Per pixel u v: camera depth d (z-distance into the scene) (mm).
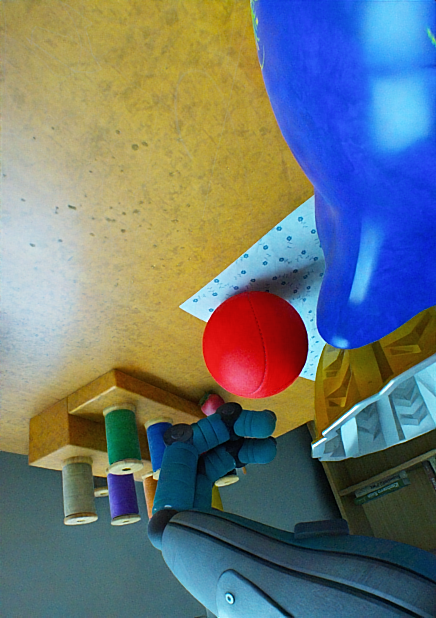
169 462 138
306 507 1228
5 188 145
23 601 404
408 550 69
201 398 350
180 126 145
